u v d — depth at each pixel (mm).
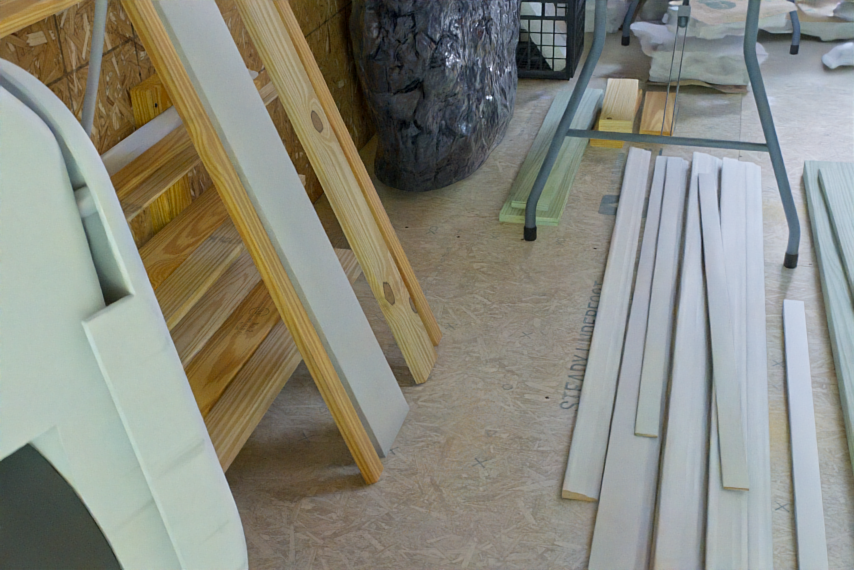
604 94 3305
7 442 349
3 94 334
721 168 2746
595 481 1664
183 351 1793
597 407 1829
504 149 2926
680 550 1498
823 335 2036
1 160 333
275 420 1847
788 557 1518
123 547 381
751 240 2365
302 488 1684
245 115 1589
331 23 2628
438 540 1570
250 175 1563
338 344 1681
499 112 2755
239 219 1512
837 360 1915
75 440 372
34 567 357
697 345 1974
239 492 1680
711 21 3176
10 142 335
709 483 1619
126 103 1754
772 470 1688
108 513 380
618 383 1915
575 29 3356
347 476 1707
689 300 2110
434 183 2605
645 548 1533
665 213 2487
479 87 2609
